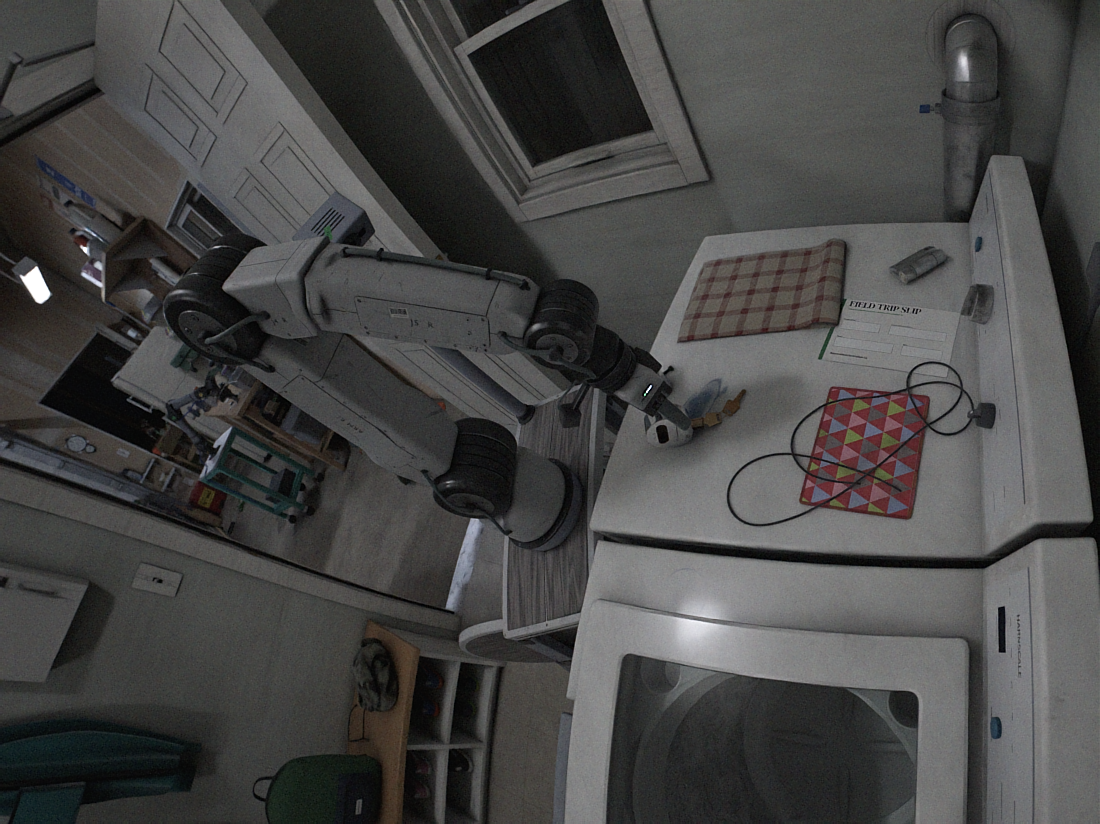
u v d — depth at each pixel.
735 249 0.862
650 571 0.535
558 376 1.142
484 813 0.863
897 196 0.991
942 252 0.791
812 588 0.528
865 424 0.640
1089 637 0.350
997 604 0.466
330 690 0.582
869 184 0.961
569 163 0.865
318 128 0.289
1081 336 0.670
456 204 0.837
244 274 0.122
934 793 0.388
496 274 0.323
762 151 0.871
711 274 0.815
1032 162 0.895
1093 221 0.662
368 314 0.234
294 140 0.278
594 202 0.923
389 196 0.501
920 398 0.660
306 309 0.181
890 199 0.998
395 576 1.313
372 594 0.857
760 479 0.603
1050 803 0.282
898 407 0.653
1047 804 0.282
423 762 0.735
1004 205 0.650
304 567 0.613
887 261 0.819
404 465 0.378
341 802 0.384
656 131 0.835
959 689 0.445
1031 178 0.932
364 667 0.645
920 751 0.412
